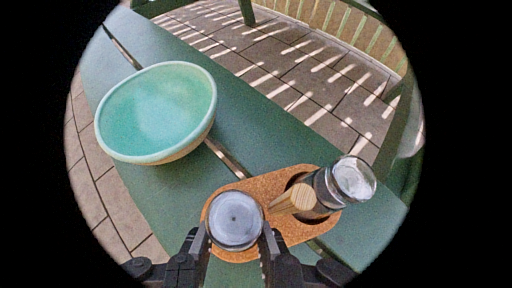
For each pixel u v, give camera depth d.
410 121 0.303
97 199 0.572
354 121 0.784
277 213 0.131
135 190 0.196
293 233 0.150
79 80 0.955
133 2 0.602
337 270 0.058
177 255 0.068
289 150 0.228
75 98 0.862
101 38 0.412
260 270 0.156
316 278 0.060
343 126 0.767
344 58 1.062
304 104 0.833
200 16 1.361
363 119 0.792
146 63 0.329
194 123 0.231
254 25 1.267
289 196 0.089
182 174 0.209
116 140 0.181
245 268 0.157
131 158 0.144
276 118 0.256
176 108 0.246
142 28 0.418
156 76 0.228
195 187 0.201
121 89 0.203
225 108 0.266
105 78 0.308
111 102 0.192
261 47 1.092
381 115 0.809
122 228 0.526
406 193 0.219
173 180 0.205
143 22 0.440
